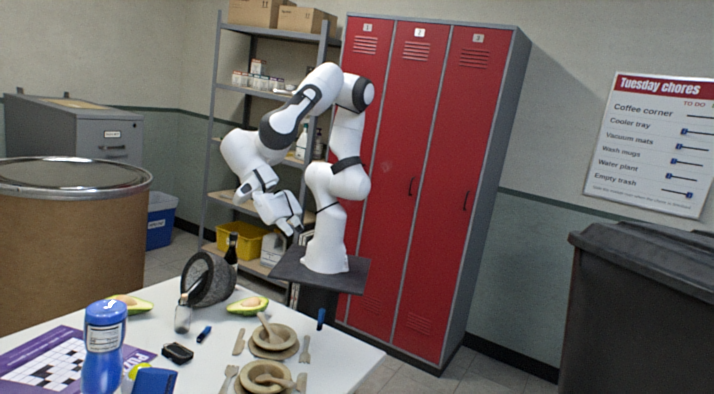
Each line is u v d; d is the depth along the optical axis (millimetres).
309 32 2709
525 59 2366
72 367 994
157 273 3081
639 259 1059
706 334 909
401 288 2462
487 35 2095
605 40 2264
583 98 2339
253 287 3104
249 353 1143
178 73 3689
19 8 2712
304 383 1054
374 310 2561
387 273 2493
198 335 1153
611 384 1124
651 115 2198
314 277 1610
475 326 2760
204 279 1300
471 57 2138
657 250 1048
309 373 1105
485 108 2137
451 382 2427
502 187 2584
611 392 1123
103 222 1726
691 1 2106
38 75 2843
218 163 3630
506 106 2248
